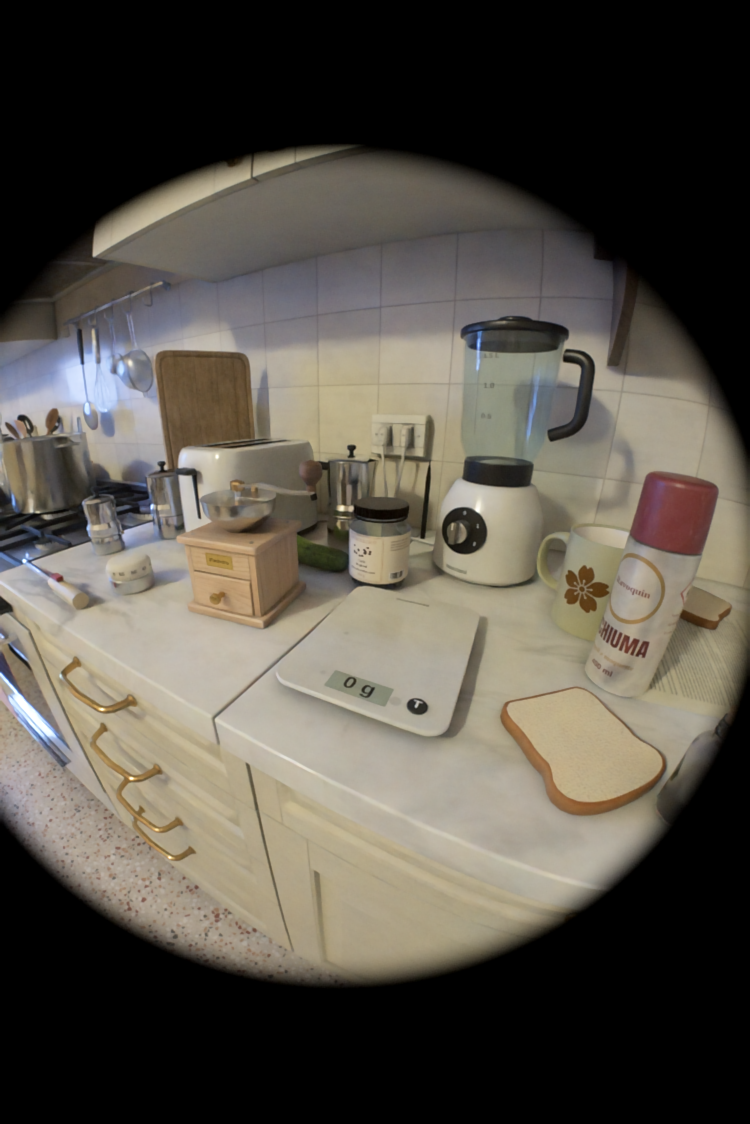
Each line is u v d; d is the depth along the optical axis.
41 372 1.407
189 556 0.461
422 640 0.401
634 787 0.231
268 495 0.465
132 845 0.964
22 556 0.760
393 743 0.298
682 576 0.277
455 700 0.318
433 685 0.336
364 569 0.527
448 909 0.312
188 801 0.542
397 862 0.327
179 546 0.719
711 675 0.348
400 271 0.650
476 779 0.265
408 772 0.273
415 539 0.744
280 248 0.662
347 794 0.261
